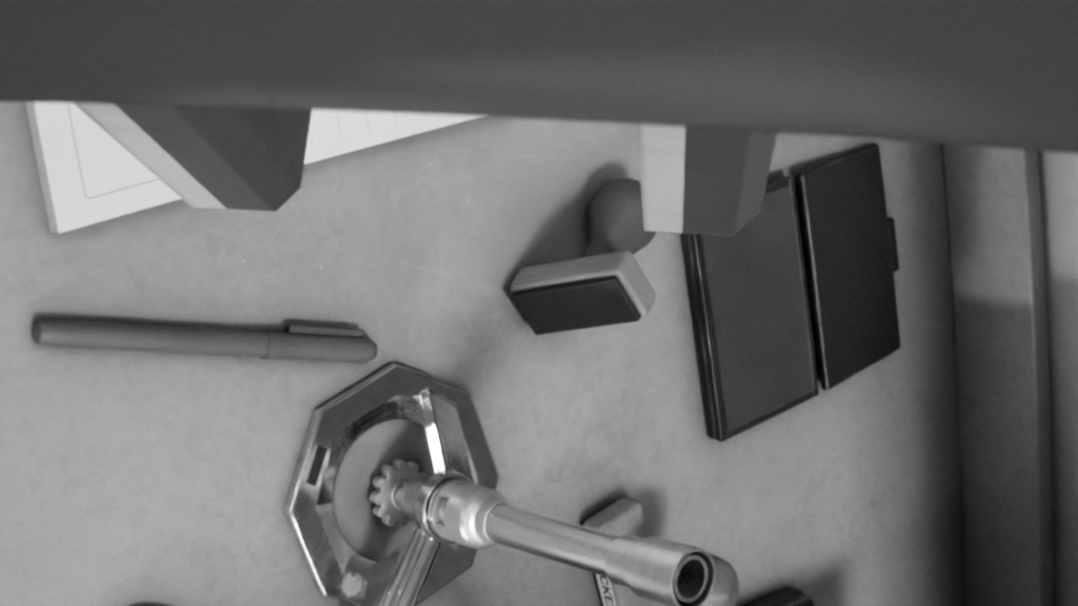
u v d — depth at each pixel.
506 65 0.060
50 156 0.531
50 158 0.531
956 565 0.905
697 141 0.102
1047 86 0.057
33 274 0.539
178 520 0.584
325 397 0.621
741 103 0.062
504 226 0.671
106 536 0.565
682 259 0.739
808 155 0.790
